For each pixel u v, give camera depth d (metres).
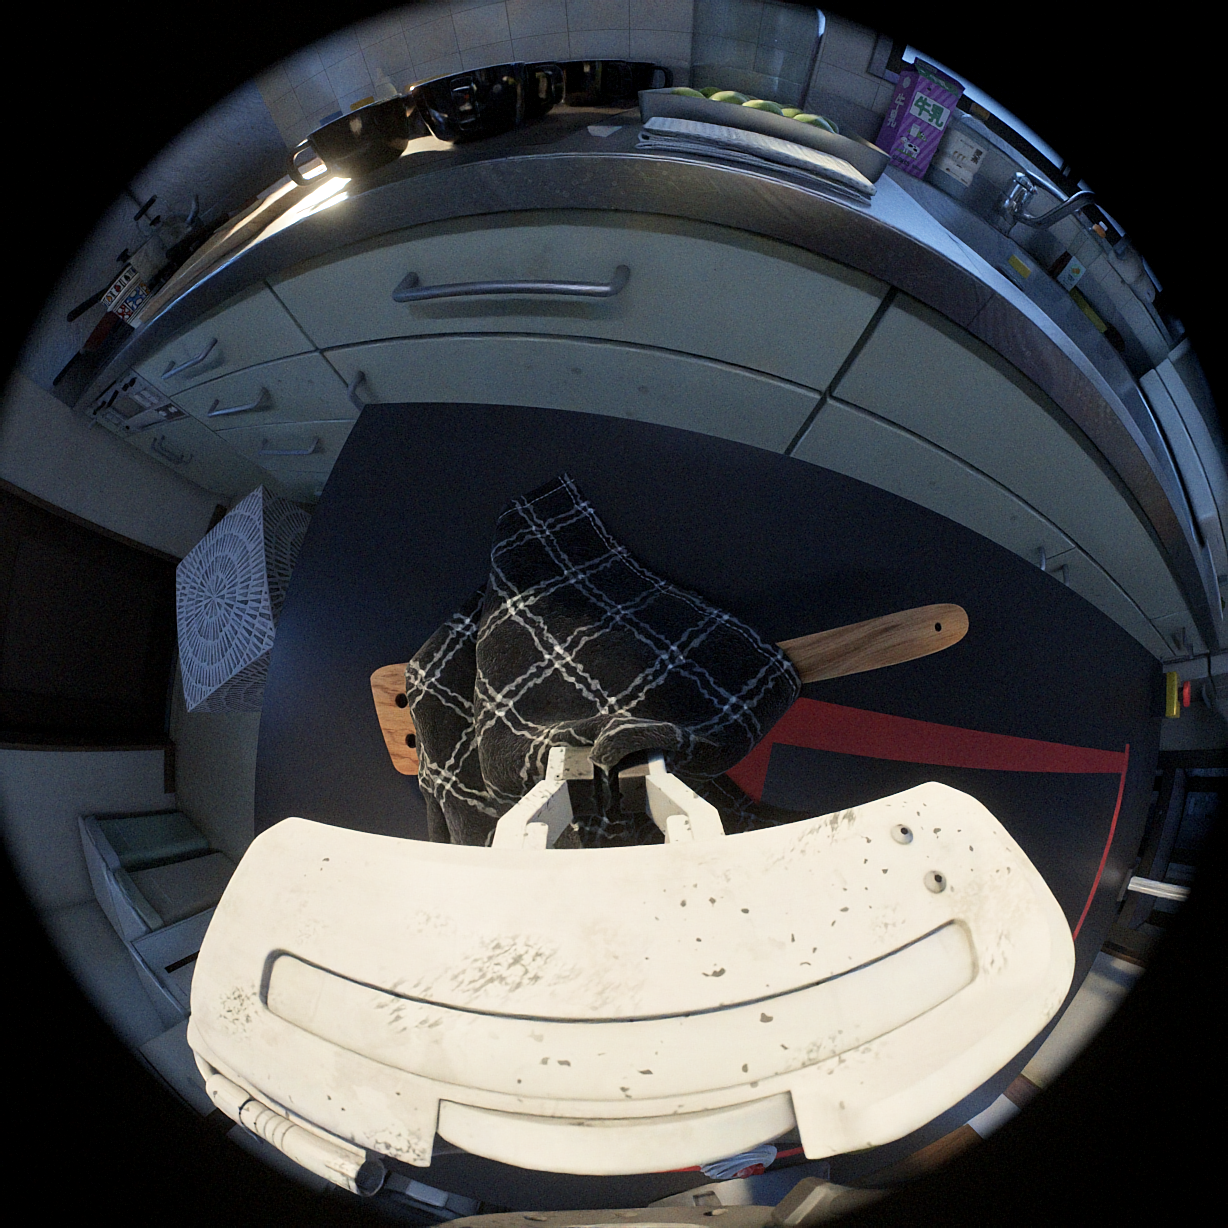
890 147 0.146
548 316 0.253
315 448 0.546
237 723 0.881
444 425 0.214
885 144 0.149
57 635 0.336
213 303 0.164
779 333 0.218
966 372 0.166
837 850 0.063
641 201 0.132
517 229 0.170
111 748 0.524
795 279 0.168
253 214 0.127
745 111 0.092
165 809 0.751
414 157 0.130
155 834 0.577
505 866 0.069
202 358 0.229
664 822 0.102
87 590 0.471
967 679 0.176
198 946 0.348
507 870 0.068
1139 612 0.216
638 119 0.138
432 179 0.114
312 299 0.217
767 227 0.129
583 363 0.305
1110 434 0.093
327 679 0.186
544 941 0.053
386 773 0.176
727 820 0.148
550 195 0.133
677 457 0.205
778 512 0.198
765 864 0.064
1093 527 0.192
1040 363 0.104
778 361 0.245
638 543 0.195
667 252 0.177
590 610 0.165
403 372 0.340
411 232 0.166
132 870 0.379
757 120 0.097
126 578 0.653
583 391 0.344
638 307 0.231
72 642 0.409
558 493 0.197
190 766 0.847
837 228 0.111
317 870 0.060
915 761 0.169
